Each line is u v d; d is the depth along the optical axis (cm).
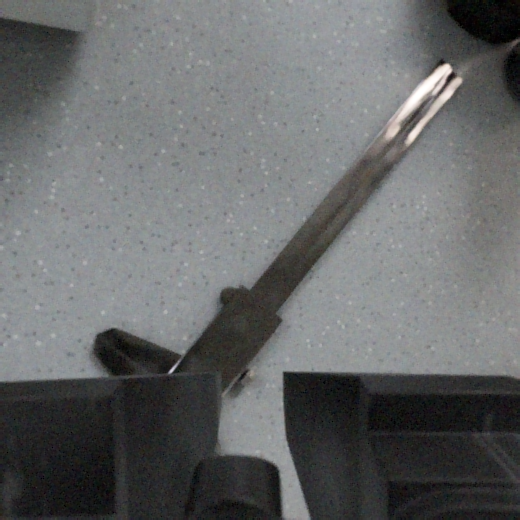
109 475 7.1
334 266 25.7
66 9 18.9
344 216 25.5
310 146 25.3
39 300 21.1
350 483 8.2
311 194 25.3
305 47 25.2
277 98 24.7
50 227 21.2
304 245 24.7
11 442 7.1
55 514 7.2
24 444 7.1
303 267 24.7
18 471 7.1
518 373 29.5
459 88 28.3
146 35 22.6
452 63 28.2
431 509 5.8
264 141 24.4
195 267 23.2
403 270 27.0
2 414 7.0
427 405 7.0
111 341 21.8
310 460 10.8
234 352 23.3
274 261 24.2
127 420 7.8
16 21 20.9
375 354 26.4
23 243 20.9
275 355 24.5
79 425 7.1
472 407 7.0
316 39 25.4
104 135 22.0
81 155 21.6
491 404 7.0
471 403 7.0
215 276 23.6
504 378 7.4
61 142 21.4
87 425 7.0
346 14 26.0
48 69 21.3
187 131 23.2
